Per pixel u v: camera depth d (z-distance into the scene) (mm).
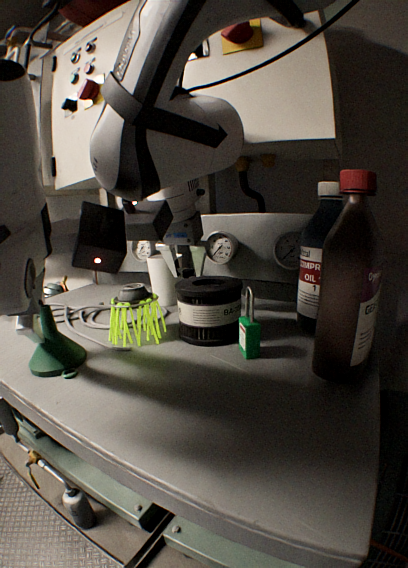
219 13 110
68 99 465
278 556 158
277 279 526
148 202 340
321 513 155
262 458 207
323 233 359
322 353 289
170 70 151
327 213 361
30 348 415
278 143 356
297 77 290
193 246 449
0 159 134
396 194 508
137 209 338
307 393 282
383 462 334
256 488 181
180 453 216
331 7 351
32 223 196
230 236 512
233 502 171
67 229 232
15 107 119
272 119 334
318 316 287
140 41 132
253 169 648
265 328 450
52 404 277
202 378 322
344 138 515
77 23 431
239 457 210
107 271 258
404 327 600
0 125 118
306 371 323
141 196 261
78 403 280
